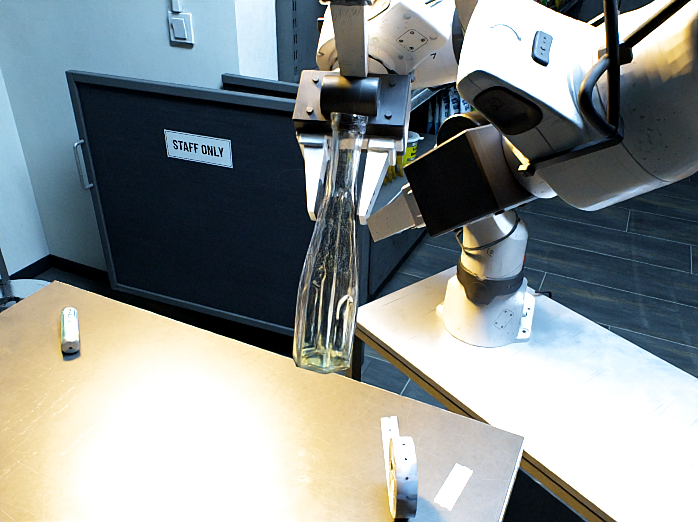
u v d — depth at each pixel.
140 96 1.898
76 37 2.070
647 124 0.273
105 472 0.634
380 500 0.612
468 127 0.363
